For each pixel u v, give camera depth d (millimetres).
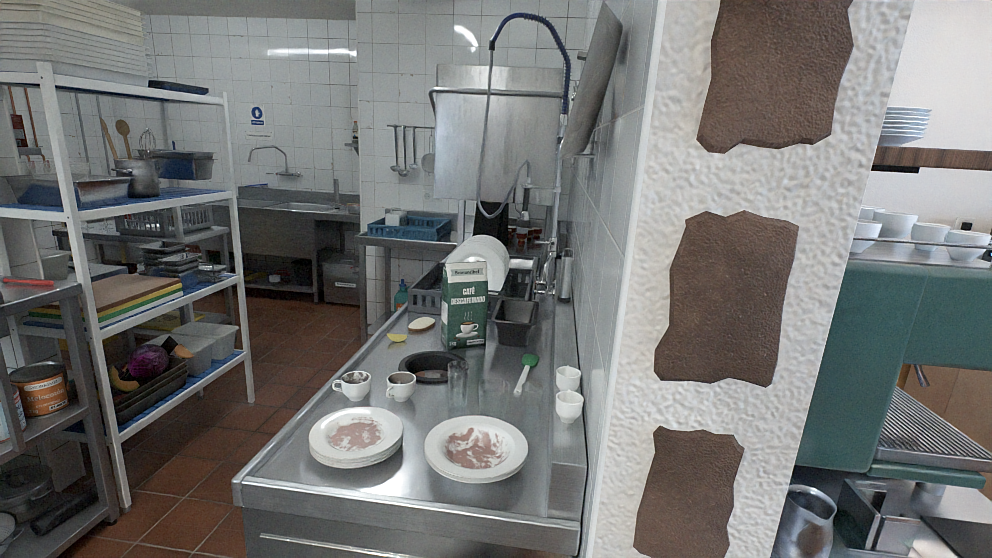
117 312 1935
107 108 5009
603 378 795
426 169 3734
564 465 885
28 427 1667
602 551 762
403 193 3883
